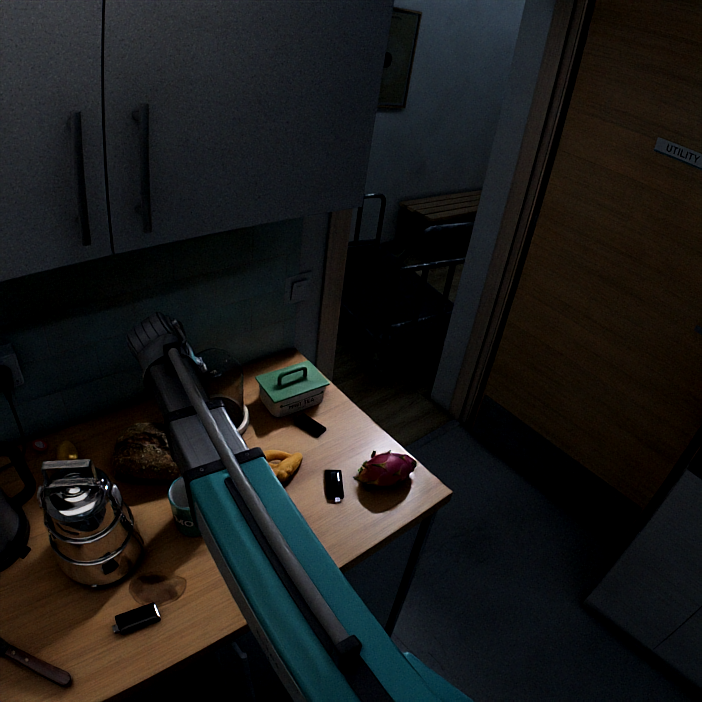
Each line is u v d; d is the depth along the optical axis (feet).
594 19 5.166
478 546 6.525
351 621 1.351
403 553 3.824
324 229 4.356
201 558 2.776
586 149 5.748
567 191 6.090
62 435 3.289
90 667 2.034
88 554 2.279
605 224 5.836
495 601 5.820
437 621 5.491
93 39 1.601
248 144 2.327
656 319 5.648
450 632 5.384
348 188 2.910
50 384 3.148
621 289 5.895
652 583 4.814
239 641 2.717
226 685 2.943
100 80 1.703
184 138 2.085
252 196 2.491
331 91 2.493
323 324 4.878
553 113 5.991
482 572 6.174
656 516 4.639
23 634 2.050
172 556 2.737
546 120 6.074
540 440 7.387
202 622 2.432
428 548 6.391
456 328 8.150
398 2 10.042
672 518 4.506
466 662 5.071
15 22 1.366
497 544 6.592
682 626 4.610
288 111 2.385
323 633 1.294
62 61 1.561
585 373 6.557
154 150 2.014
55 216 1.832
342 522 3.218
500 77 13.529
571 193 6.058
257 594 1.368
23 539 2.466
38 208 1.763
